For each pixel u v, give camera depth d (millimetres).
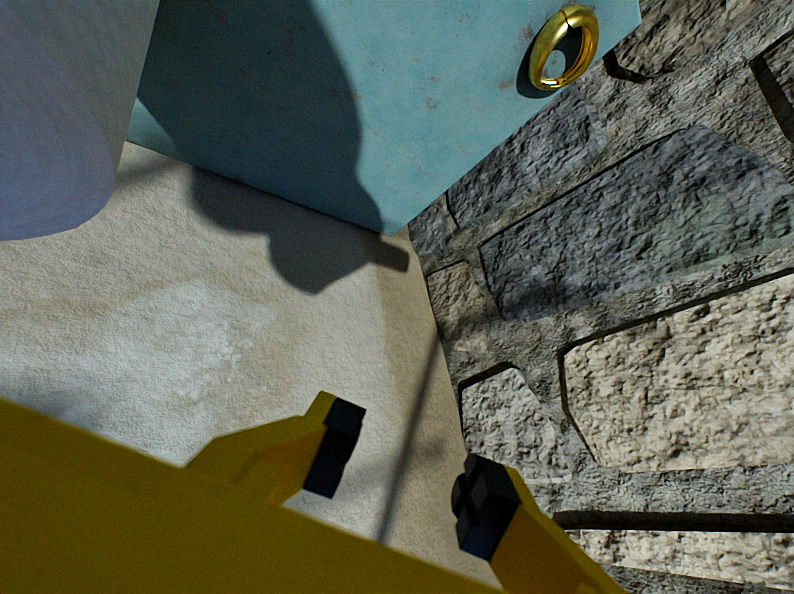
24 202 95
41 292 223
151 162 322
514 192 466
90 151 85
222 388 277
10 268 217
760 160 285
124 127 99
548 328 410
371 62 280
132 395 233
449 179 447
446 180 448
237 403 280
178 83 263
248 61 259
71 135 80
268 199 411
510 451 415
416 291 563
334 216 469
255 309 331
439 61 292
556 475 370
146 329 257
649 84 361
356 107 317
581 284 380
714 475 281
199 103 281
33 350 208
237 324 311
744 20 307
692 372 296
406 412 419
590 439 352
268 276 360
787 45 279
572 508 362
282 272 376
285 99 294
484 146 403
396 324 484
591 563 59
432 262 588
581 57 309
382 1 241
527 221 444
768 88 287
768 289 269
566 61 319
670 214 324
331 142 348
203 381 269
